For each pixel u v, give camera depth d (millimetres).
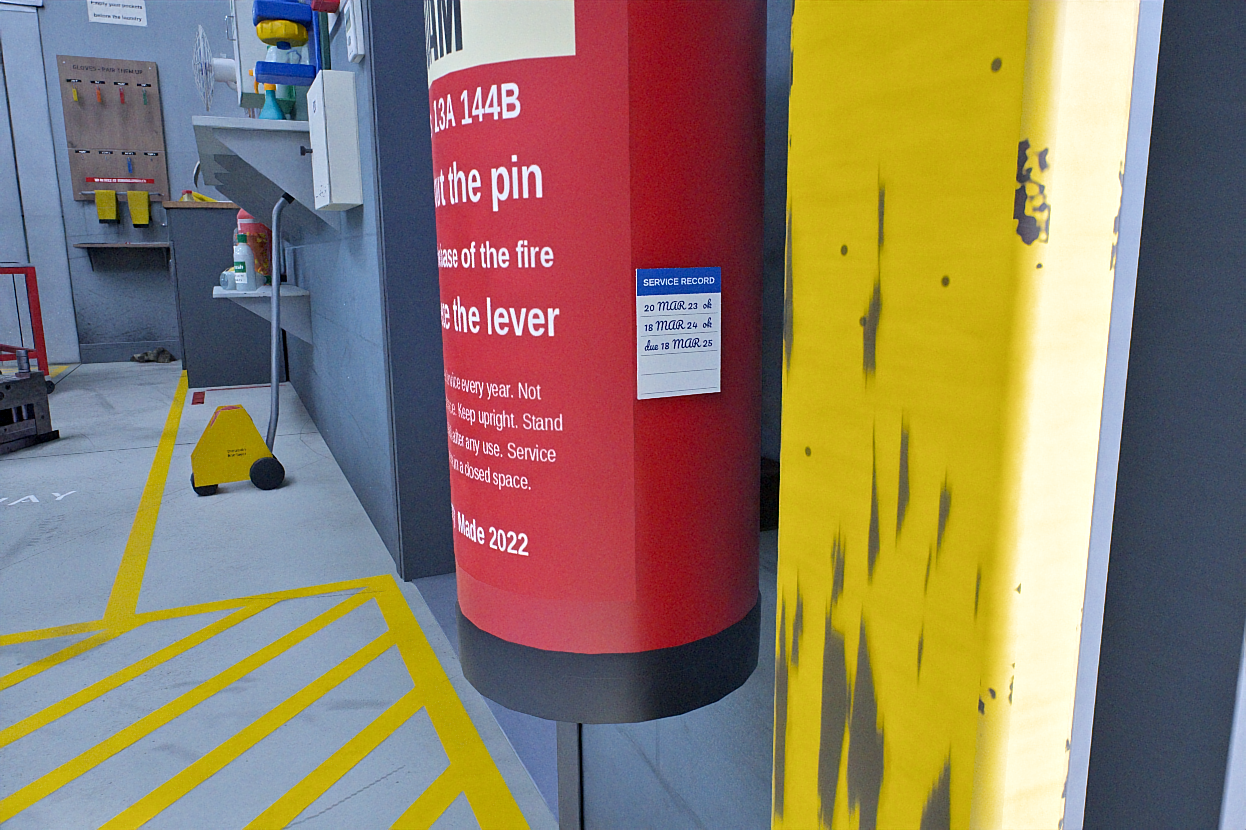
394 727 1173
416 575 1704
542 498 375
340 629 1484
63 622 1523
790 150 200
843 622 197
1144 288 208
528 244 356
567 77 339
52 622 1524
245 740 1144
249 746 1130
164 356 5267
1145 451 211
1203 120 192
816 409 199
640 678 387
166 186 5313
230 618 1532
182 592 1655
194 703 1241
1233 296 190
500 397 376
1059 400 152
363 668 1343
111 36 5089
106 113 5122
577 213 348
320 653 1395
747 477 409
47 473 2586
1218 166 190
